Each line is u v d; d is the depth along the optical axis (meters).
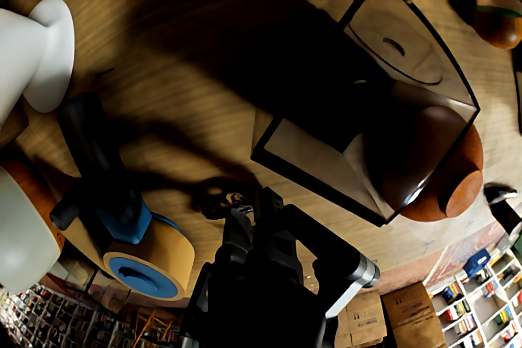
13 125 0.106
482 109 0.120
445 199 0.114
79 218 0.168
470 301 1.643
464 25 0.083
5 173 0.106
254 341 0.069
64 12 0.079
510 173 0.159
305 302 0.069
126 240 0.148
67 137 0.098
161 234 0.175
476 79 0.106
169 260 0.163
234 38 0.111
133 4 0.092
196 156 0.155
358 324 1.624
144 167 0.161
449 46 0.098
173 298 0.184
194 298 0.122
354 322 1.651
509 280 1.360
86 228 0.172
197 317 0.110
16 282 0.089
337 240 0.075
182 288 0.168
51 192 0.177
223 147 0.151
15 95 0.068
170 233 0.183
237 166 0.160
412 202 0.136
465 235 0.226
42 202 0.147
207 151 0.153
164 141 0.149
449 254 1.594
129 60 0.114
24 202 0.120
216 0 0.097
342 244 0.072
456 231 0.217
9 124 0.100
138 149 0.152
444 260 1.654
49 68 0.101
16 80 0.061
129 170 0.163
